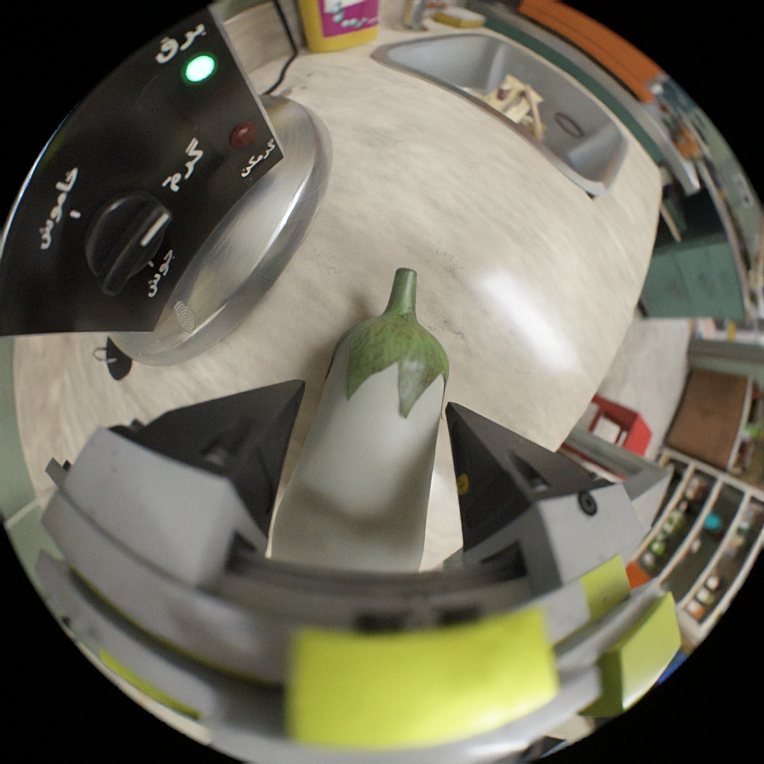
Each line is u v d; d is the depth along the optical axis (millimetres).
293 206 88
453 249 126
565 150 222
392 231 123
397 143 114
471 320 132
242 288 93
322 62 90
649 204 121
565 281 131
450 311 131
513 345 135
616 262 130
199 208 54
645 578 403
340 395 88
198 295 86
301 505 80
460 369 135
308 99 101
